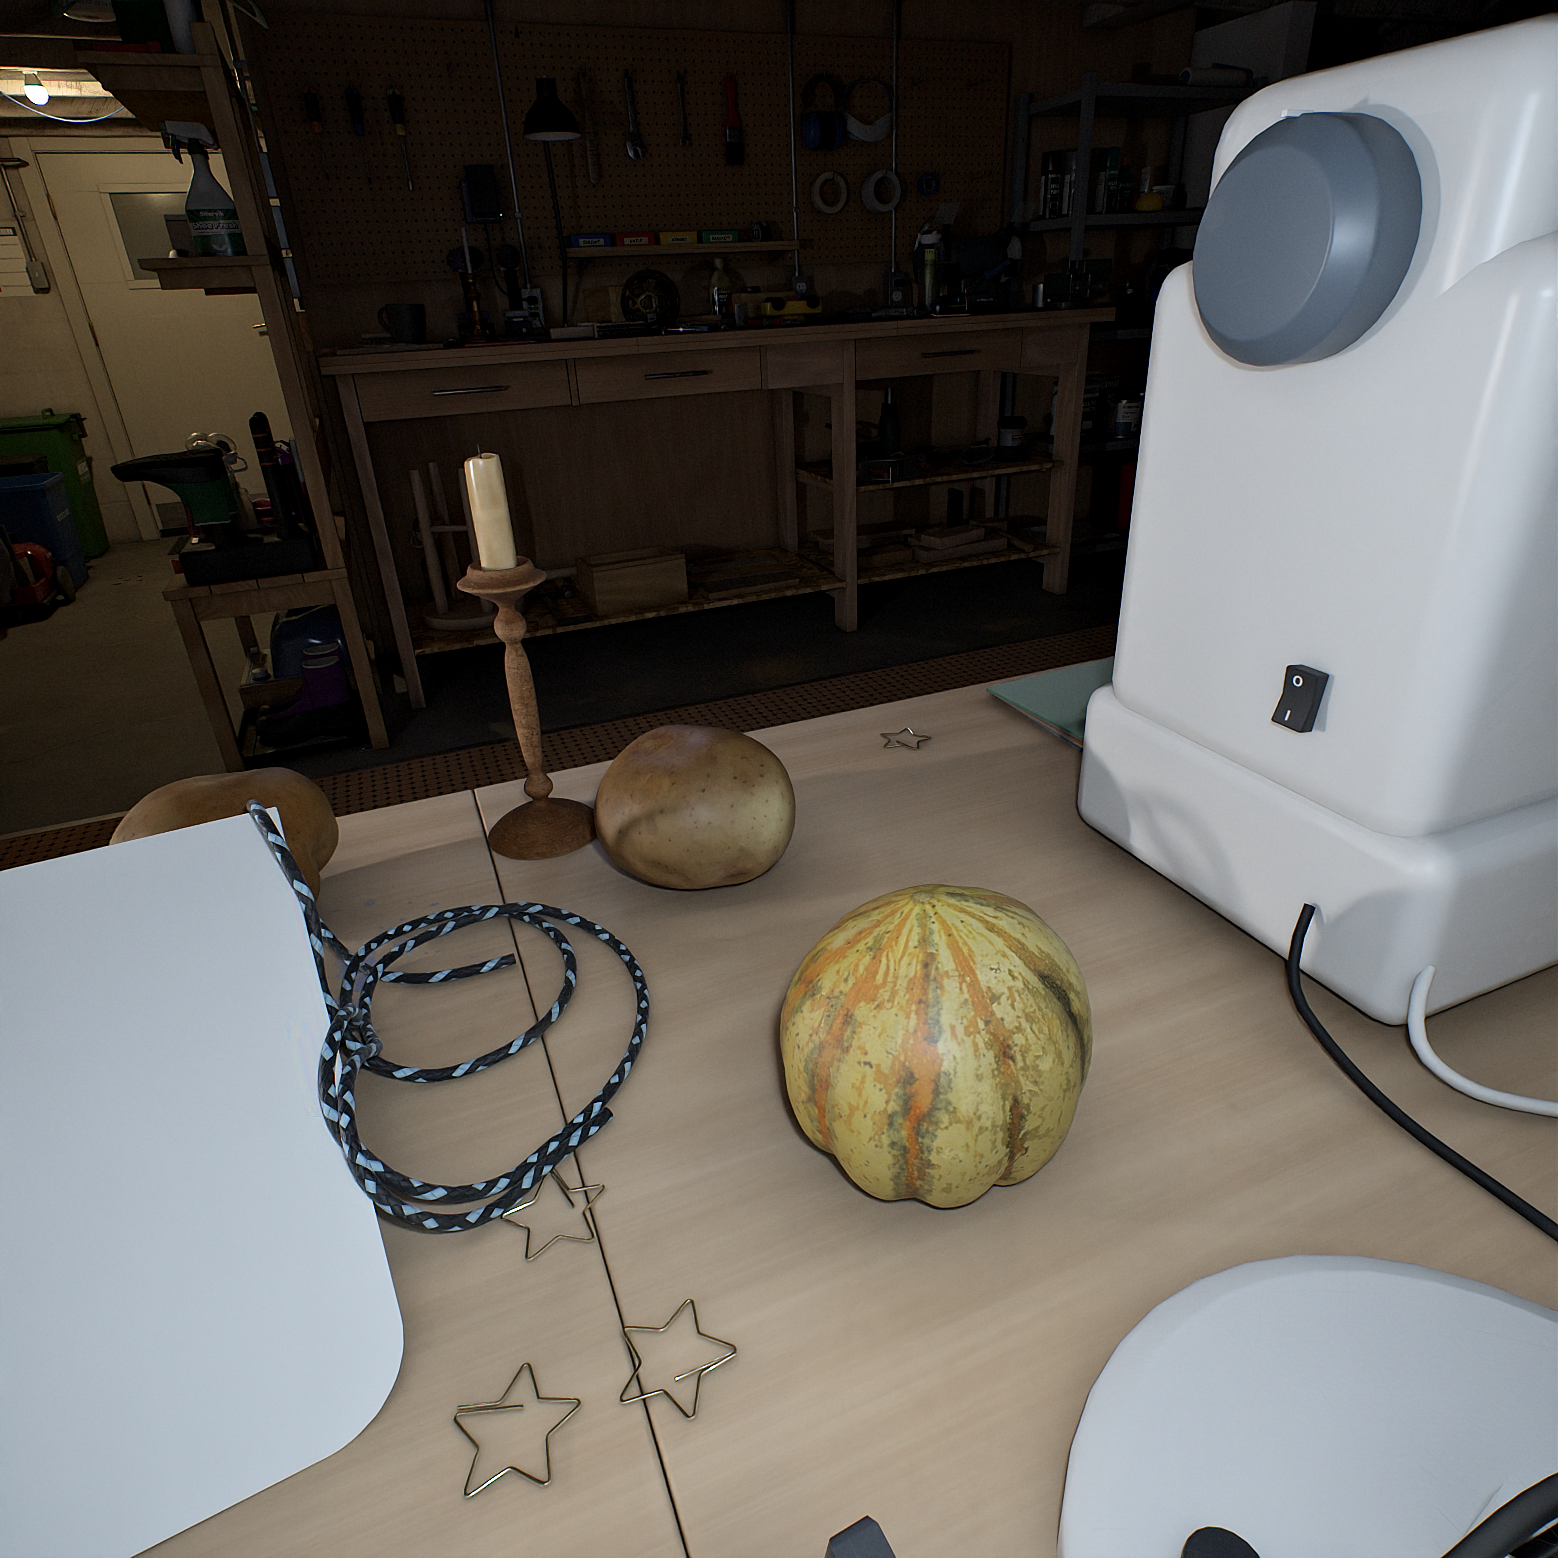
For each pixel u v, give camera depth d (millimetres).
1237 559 353
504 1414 242
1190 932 405
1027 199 3329
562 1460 232
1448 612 287
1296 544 329
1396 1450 207
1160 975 382
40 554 3716
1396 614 301
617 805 417
